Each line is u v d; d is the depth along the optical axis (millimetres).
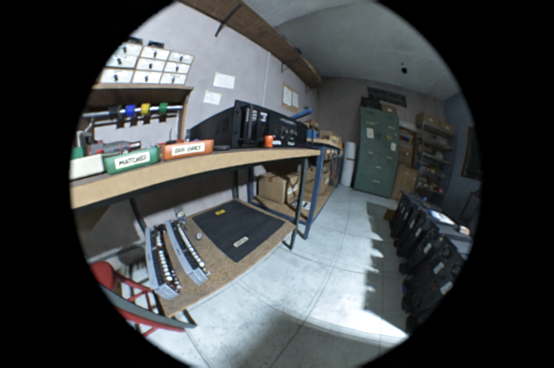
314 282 548
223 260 450
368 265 562
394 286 255
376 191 1988
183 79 301
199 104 647
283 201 1251
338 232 1076
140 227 371
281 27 680
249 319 269
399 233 682
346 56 1104
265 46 768
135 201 354
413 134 1259
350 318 201
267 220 821
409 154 1485
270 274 636
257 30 458
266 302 403
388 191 1786
